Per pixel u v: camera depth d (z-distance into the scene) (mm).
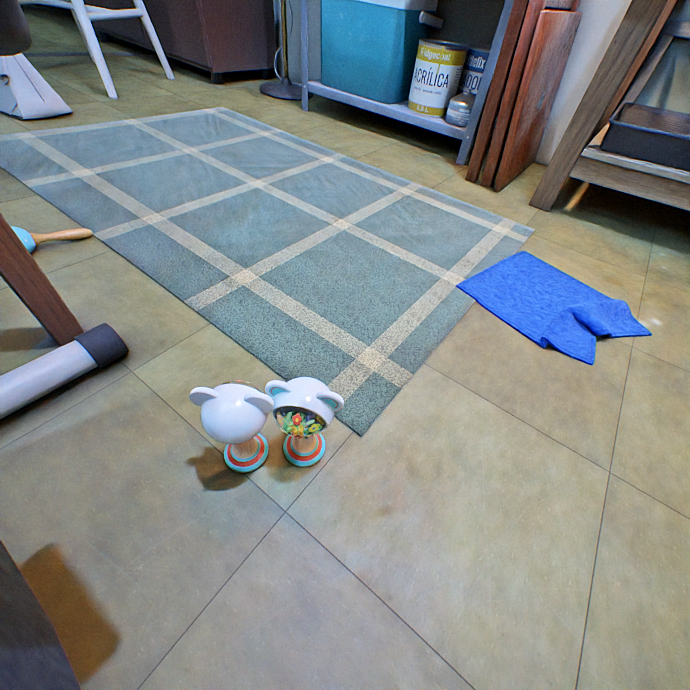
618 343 632
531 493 419
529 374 555
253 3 1555
